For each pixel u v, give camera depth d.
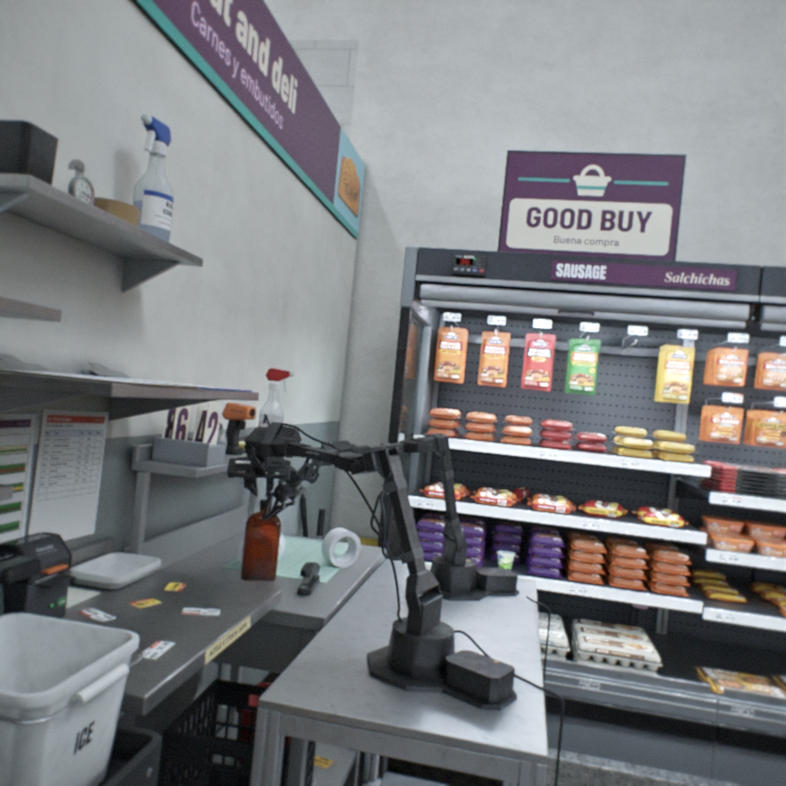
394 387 2.503
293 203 2.598
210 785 1.940
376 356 3.591
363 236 3.616
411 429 2.895
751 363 3.107
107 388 0.973
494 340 3.046
